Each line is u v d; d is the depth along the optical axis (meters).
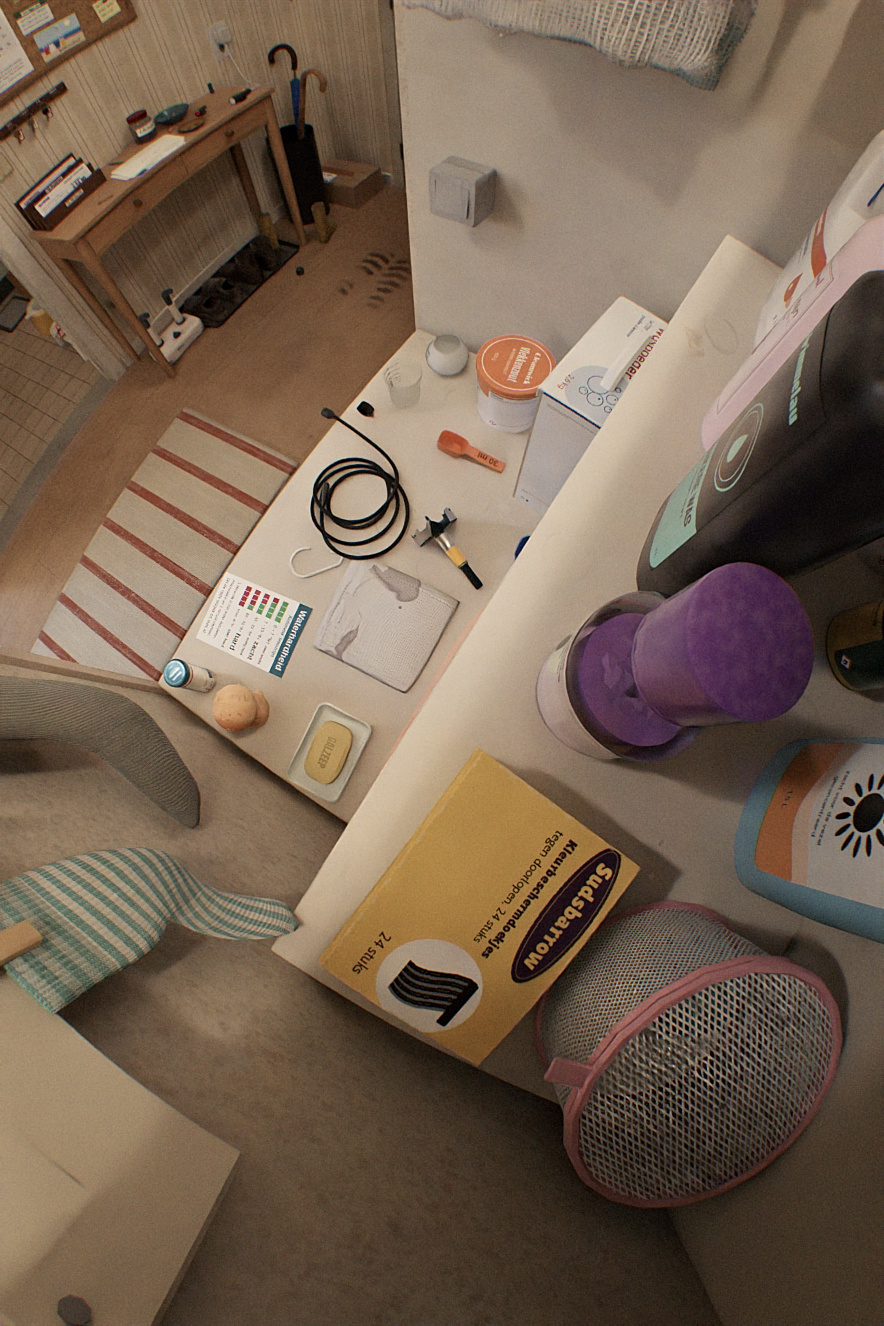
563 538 0.318
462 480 0.757
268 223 1.589
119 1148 0.098
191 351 1.724
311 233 1.779
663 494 0.321
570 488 0.321
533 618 0.314
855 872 0.185
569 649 0.227
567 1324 0.112
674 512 0.262
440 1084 0.273
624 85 0.254
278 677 0.733
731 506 0.190
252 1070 0.200
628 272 0.487
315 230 1.781
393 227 1.779
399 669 0.726
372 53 1.067
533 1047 0.293
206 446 1.680
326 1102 0.207
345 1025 0.285
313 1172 0.157
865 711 0.310
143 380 1.715
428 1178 0.185
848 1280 0.090
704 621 0.135
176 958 0.245
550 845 0.256
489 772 0.259
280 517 0.752
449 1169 0.197
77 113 0.699
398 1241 0.138
